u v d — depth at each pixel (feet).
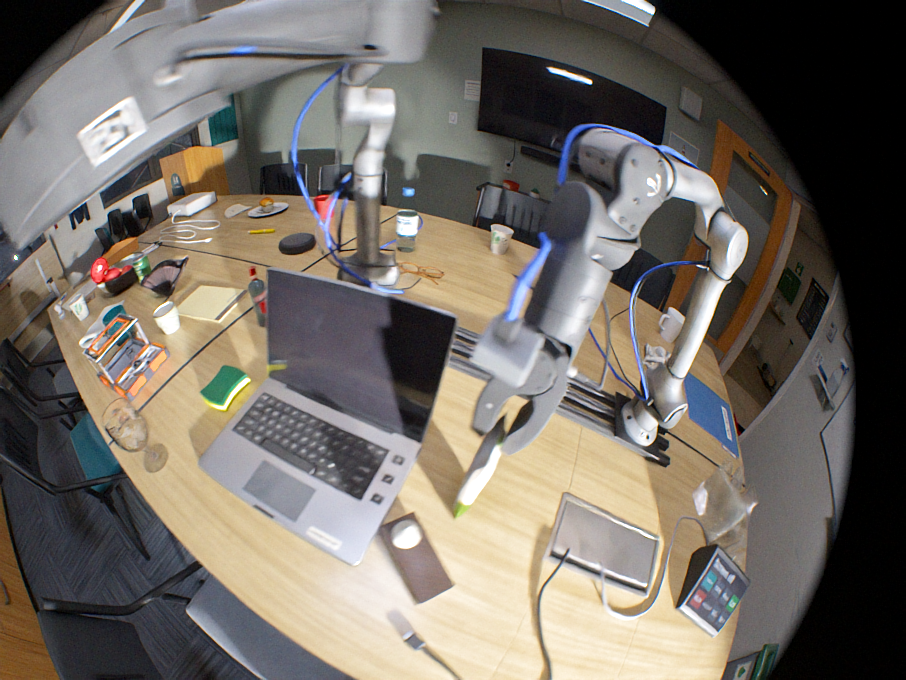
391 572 1.313
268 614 1.163
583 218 0.602
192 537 1.366
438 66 4.763
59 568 2.737
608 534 1.328
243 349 2.215
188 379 2.043
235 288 2.763
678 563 1.101
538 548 1.339
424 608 1.200
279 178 5.768
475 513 1.481
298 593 1.240
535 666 0.951
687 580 0.975
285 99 7.227
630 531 1.313
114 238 7.066
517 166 6.183
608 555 1.252
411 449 1.669
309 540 1.367
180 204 4.558
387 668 1.020
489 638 1.082
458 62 4.435
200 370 2.095
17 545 2.627
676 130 2.471
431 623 1.153
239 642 1.680
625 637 0.924
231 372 1.951
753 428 3.100
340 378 1.713
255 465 1.603
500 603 1.186
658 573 1.106
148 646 2.434
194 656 2.513
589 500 1.470
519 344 0.601
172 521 1.408
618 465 1.589
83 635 0.774
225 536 1.389
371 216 1.585
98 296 3.096
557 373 0.817
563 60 2.983
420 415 1.598
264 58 0.255
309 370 1.787
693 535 1.183
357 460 1.630
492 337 0.612
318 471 1.587
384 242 3.279
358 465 1.610
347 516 1.445
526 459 1.657
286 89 6.856
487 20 2.888
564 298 0.749
